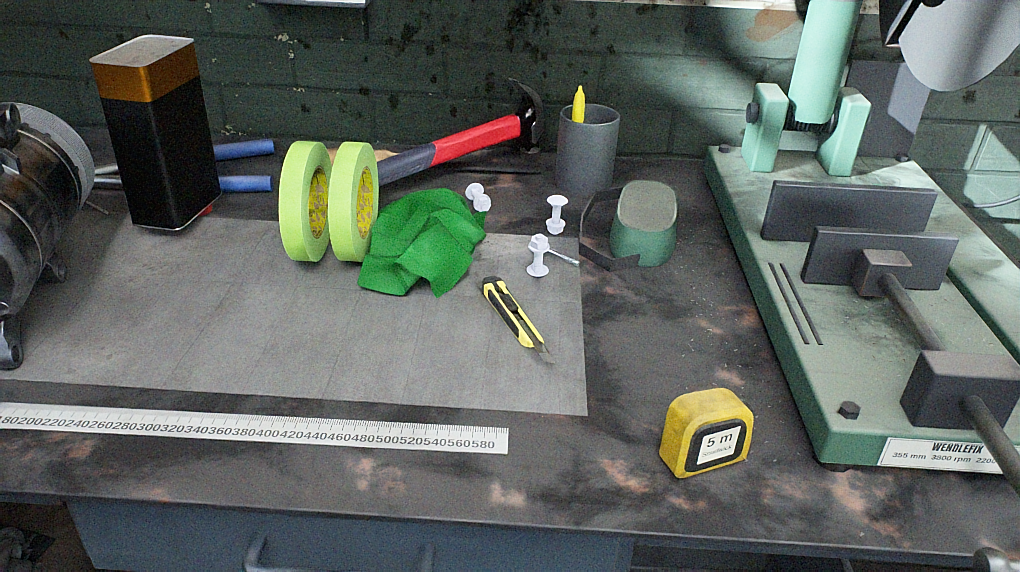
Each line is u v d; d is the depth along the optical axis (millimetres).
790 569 1241
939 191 968
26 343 729
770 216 830
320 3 1021
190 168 891
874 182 987
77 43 1117
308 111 1154
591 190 1035
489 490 597
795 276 784
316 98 1142
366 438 638
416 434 644
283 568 600
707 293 844
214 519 624
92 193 996
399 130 1162
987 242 859
